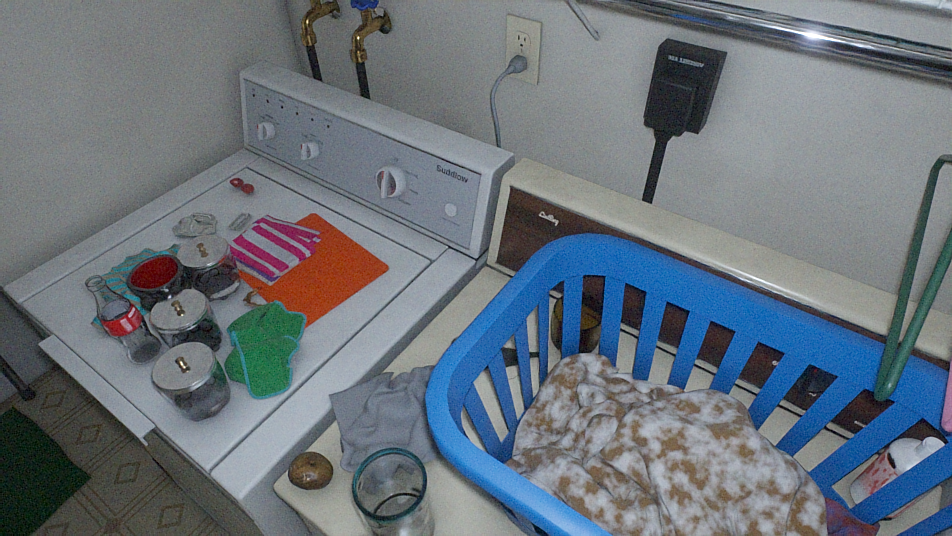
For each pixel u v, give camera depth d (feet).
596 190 3.061
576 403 2.498
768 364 2.699
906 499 1.999
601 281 3.053
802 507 2.098
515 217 3.219
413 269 3.458
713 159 3.083
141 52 3.685
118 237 3.727
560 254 2.369
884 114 2.486
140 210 3.922
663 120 2.845
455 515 2.411
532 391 2.563
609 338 2.617
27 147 3.375
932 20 2.205
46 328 3.218
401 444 2.592
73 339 3.135
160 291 2.905
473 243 3.477
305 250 3.529
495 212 3.447
